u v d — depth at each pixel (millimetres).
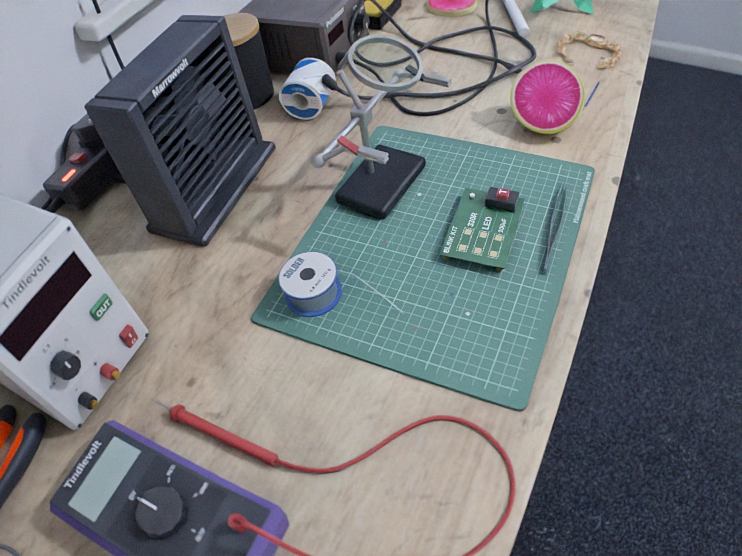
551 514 1201
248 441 432
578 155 598
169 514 363
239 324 514
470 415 433
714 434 1253
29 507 422
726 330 1418
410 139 642
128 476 394
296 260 511
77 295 419
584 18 778
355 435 434
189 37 520
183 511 367
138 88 473
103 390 471
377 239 553
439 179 595
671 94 2061
